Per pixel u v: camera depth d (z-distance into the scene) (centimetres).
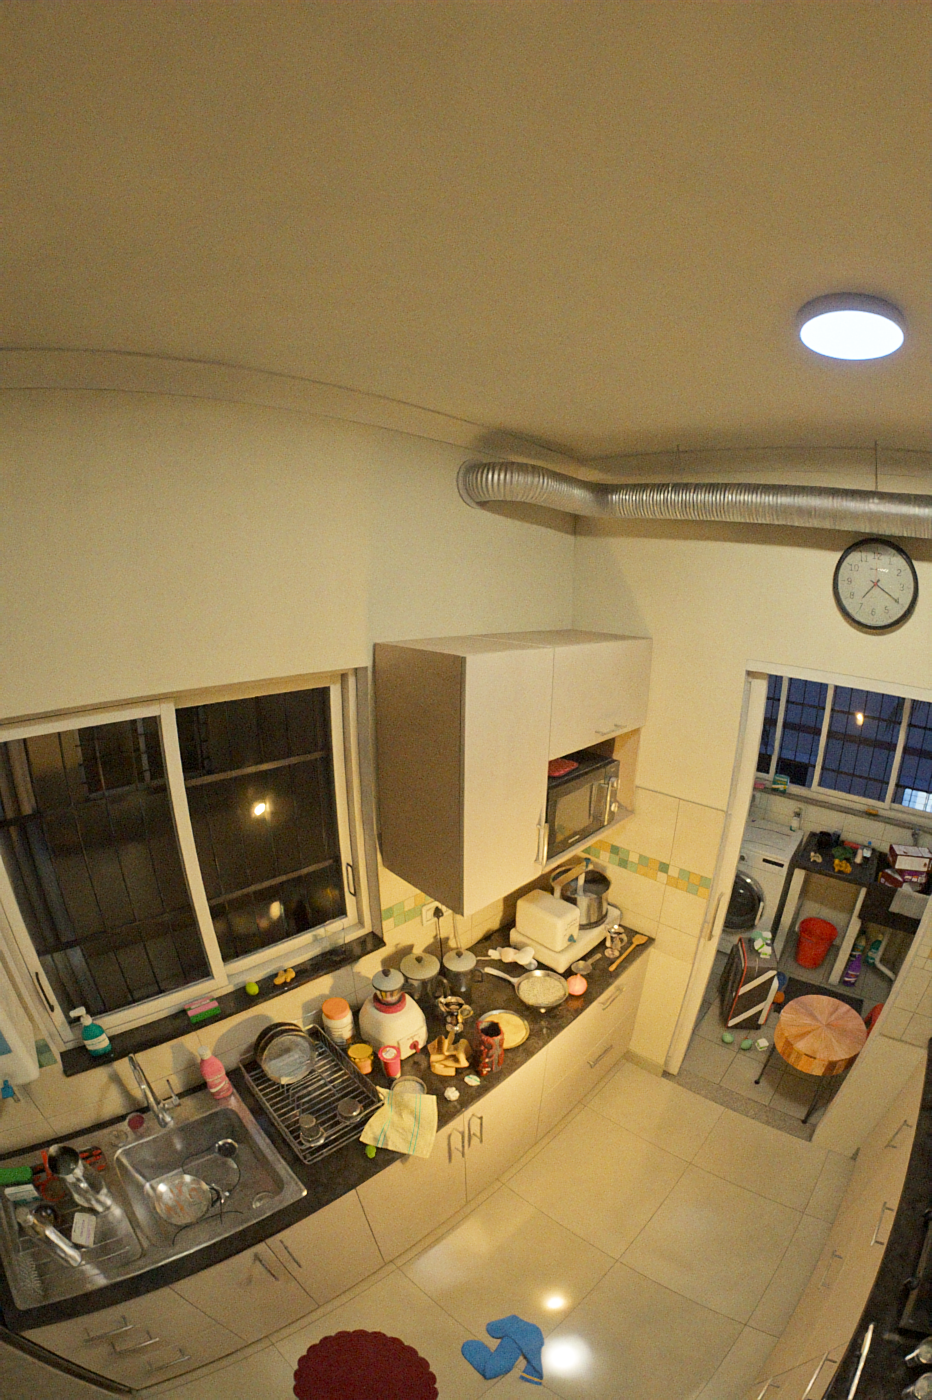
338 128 33.8
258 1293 77.8
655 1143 184.7
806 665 163.5
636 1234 138.8
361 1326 95.2
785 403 112.3
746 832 326.8
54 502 81.4
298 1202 91.8
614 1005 203.4
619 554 207.7
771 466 158.1
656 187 44.4
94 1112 95.0
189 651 113.7
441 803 143.6
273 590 128.0
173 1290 58.7
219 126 28.7
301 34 18.6
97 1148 86.8
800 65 18.5
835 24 11.7
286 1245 82.7
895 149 24.4
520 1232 142.9
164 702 116.7
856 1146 151.9
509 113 33.4
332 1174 102.8
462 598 179.0
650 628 203.6
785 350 83.8
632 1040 235.8
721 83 24.4
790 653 166.9
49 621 86.2
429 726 142.1
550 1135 193.2
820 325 66.0
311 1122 110.8
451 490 166.2
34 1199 60.1
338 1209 98.7
